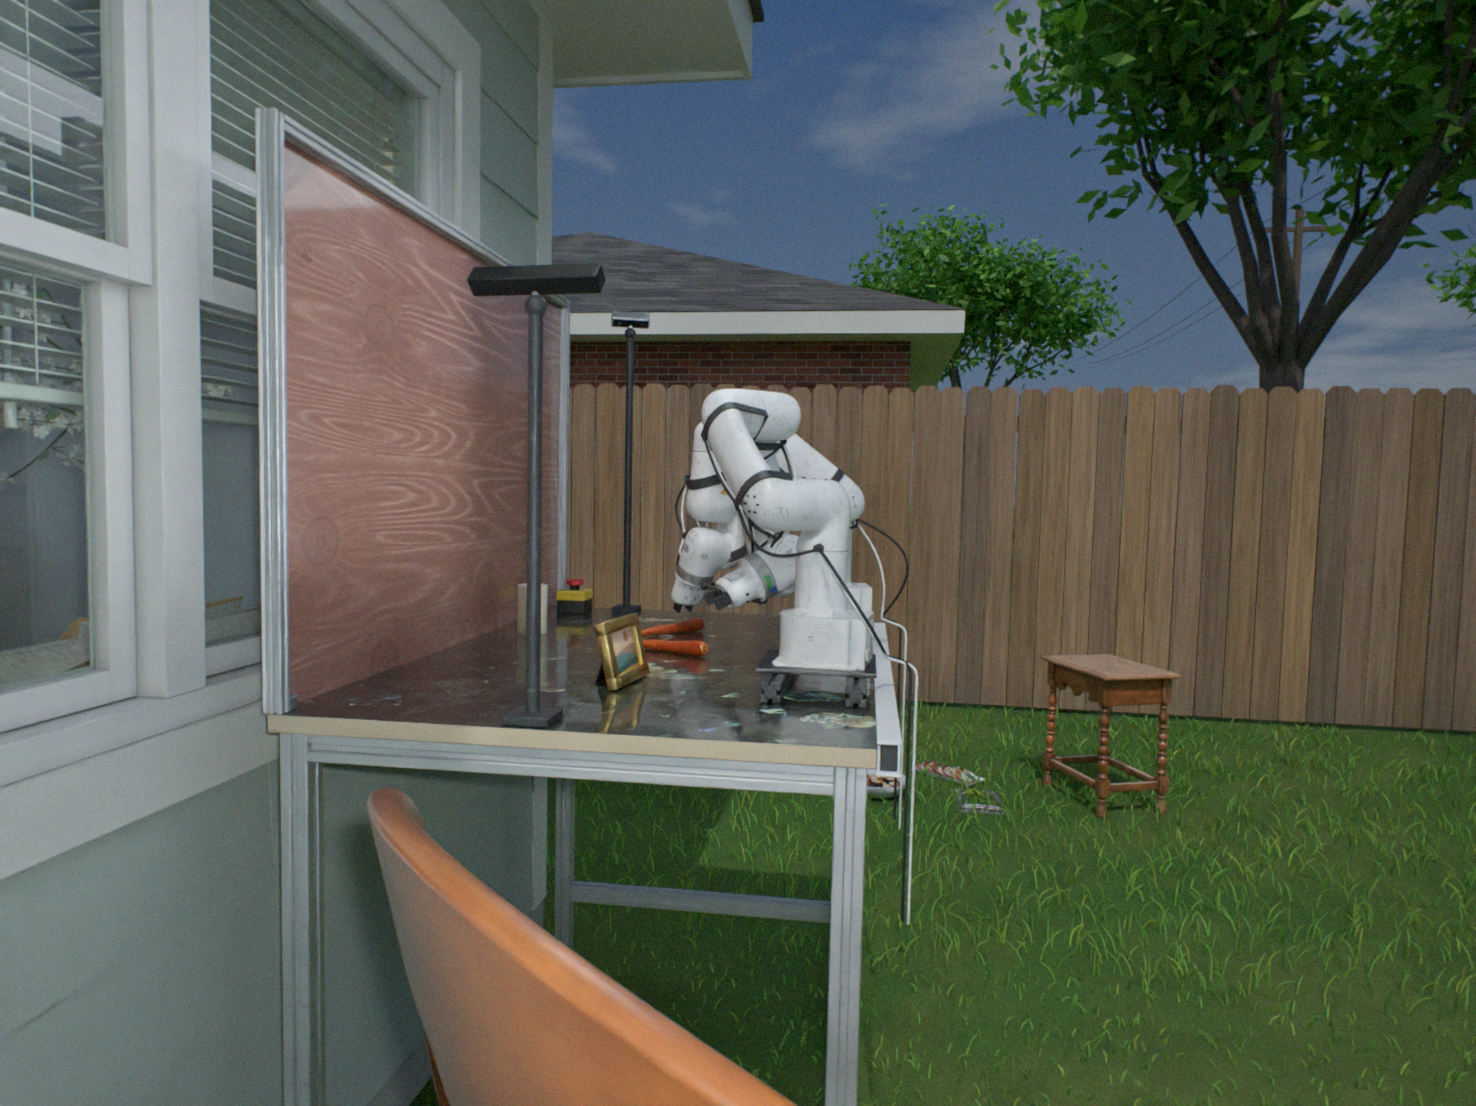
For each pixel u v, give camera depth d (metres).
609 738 1.148
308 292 1.271
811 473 1.765
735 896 2.327
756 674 1.541
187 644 1.213
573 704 1.300
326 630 1.338
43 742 1.007
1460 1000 2.301
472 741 1.173
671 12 2.454
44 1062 1.021
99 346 1.117
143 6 1.119
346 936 1.608
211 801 1.268
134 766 1.113
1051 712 3.935
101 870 1.089
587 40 2.617
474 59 1.952
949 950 2.470
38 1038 1.014
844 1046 1.152
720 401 1.472
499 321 1.926
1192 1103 1.906
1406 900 2.839
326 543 1.331
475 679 1.453
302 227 1.253
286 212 1.218
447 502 1.712
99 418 1.123
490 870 2.200
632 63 2.753
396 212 1.498
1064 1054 2.042
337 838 1.572
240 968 1.334
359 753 1.210
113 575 1.142
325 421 1.320
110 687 1.143
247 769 1.314
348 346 1.372
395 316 1.505
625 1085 0.311
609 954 2.452
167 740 1.164
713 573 1.886
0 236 0.949
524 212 2.290
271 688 1.207
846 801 1.132
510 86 2.173
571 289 1.150
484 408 1.864
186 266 1.190
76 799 1.033
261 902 1.379
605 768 1.168
